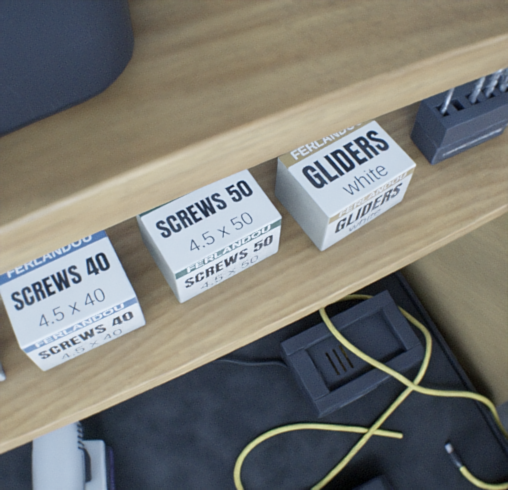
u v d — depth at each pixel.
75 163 0.156
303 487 0.880
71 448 0.704
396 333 0.948
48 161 0.156
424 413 0.935
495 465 0.891
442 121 0.546
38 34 0.134
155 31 0.178
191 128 0.161
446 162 0.598
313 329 0.948
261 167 0.590
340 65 0.173
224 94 0.167
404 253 0.550
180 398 0.943
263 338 0.992
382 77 0.172
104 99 0.166
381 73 0.172
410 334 0.945
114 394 0.486
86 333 0.473
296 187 0.522
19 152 0.157
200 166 0.166
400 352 0.948
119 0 0.145
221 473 0.889
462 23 0.185
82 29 0.140
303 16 0.183
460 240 0.899
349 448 0.909
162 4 0.184
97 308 0.457
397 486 0.880
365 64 0.174
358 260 0.546
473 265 0.891
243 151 0.169
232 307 0.524
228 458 0.900
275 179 0.584
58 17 0.133
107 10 0.142
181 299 0.517
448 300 1.006
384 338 0.959
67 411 0.478
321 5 0.185
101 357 0.500
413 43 0.179
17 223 0.148
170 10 0.183
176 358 0.502
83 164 0.156
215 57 0.173
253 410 0.937
